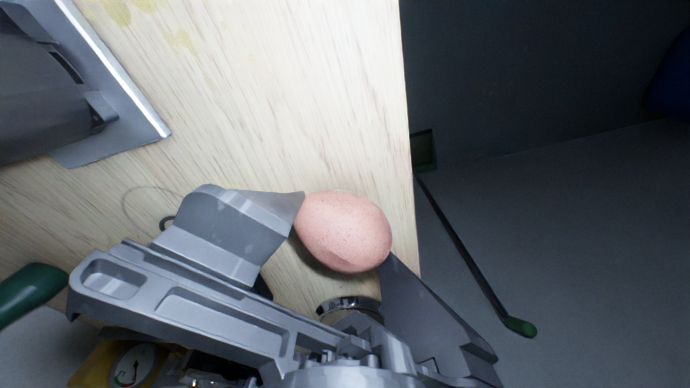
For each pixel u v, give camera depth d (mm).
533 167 934
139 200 176
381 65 116
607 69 836
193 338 55
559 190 793
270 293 255
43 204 179
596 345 445
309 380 54
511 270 615
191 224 59
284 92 125
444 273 666
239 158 151
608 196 714
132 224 193
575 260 587
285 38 109
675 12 733
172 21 106
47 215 187
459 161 1085
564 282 552
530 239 673
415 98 908
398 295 133
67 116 105
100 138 134
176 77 121
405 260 220
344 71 118
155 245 54
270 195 80
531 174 903
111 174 161
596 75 849
